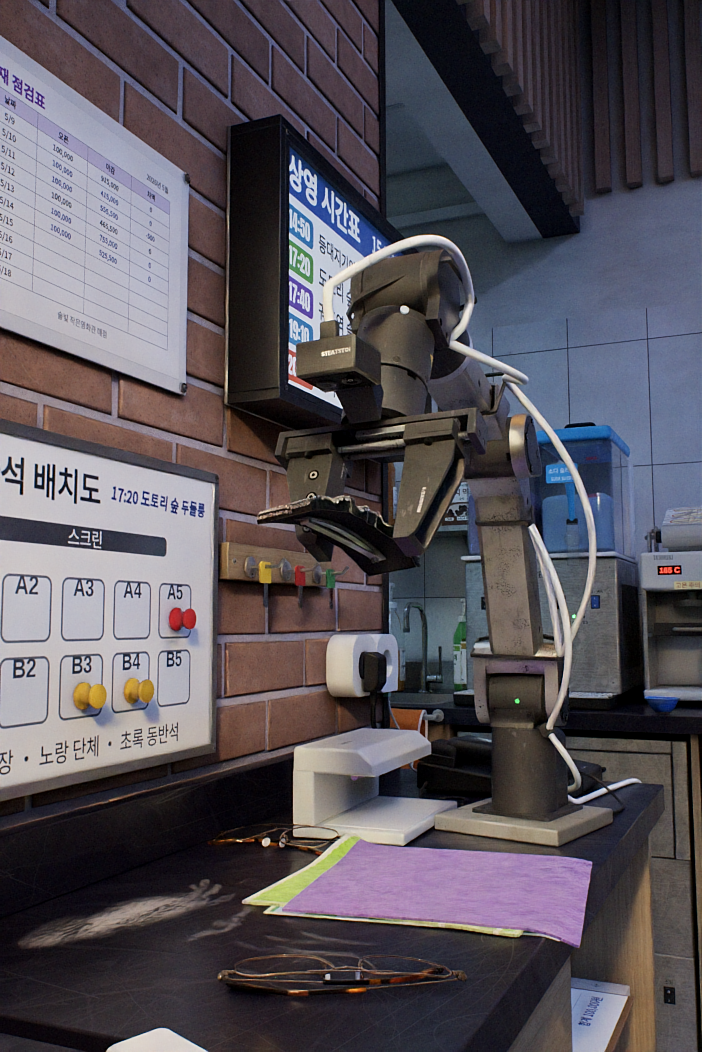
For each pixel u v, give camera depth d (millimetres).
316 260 1176
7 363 782
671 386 3006
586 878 821
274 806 1104
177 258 1000
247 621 1110
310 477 668
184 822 941
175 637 951
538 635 1023
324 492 657
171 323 985
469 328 3295
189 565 979
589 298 3137
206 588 1006
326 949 652
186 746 960
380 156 1551
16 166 792
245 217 1093
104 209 894
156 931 691
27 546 771
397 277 714
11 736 746
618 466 2692
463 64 2212
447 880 805
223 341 1088
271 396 1058
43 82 826
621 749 2365
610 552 2534
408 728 2426
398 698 2980
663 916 2291
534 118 2471
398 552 639
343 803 1051
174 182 1002
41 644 780
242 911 738
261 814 1077
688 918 2269
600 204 3151
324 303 630
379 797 1139
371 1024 530
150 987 585
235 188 1103
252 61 1182
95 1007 555
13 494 759
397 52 2165
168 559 946
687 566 2529
